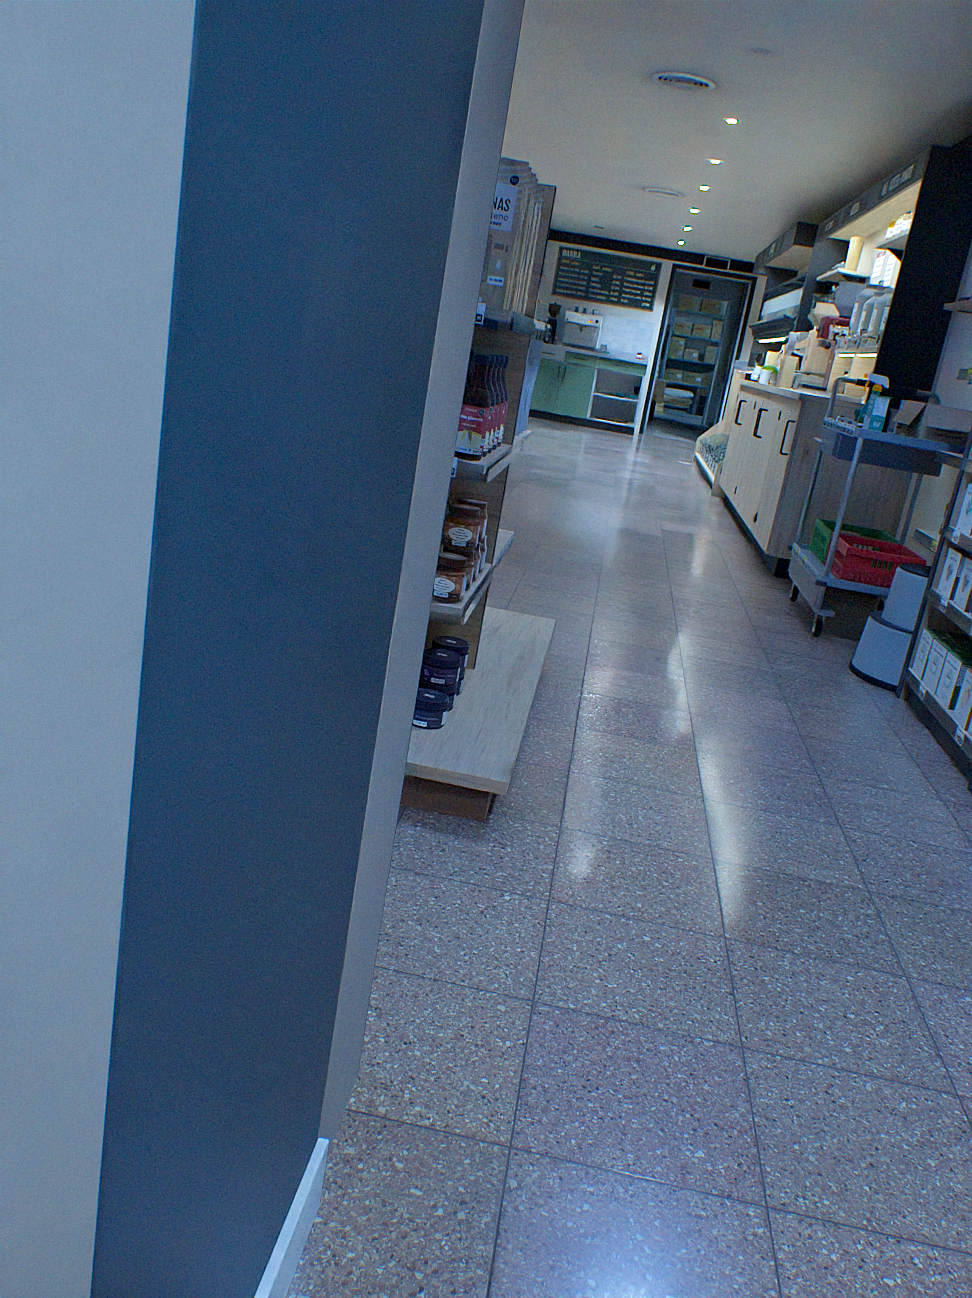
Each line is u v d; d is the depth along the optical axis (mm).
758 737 2999
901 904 2151
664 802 2448
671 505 7525
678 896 2028
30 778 365
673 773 2630
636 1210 1266
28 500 329
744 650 3918
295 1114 1001
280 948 800
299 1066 973
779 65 4783
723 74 5085
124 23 331
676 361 22773
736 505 7052
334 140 556
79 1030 450
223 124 417
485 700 2575
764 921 1990
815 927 2000
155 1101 572
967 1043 1716
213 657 526
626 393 13841
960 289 5042
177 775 508
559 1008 1624
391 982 1617
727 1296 1170
